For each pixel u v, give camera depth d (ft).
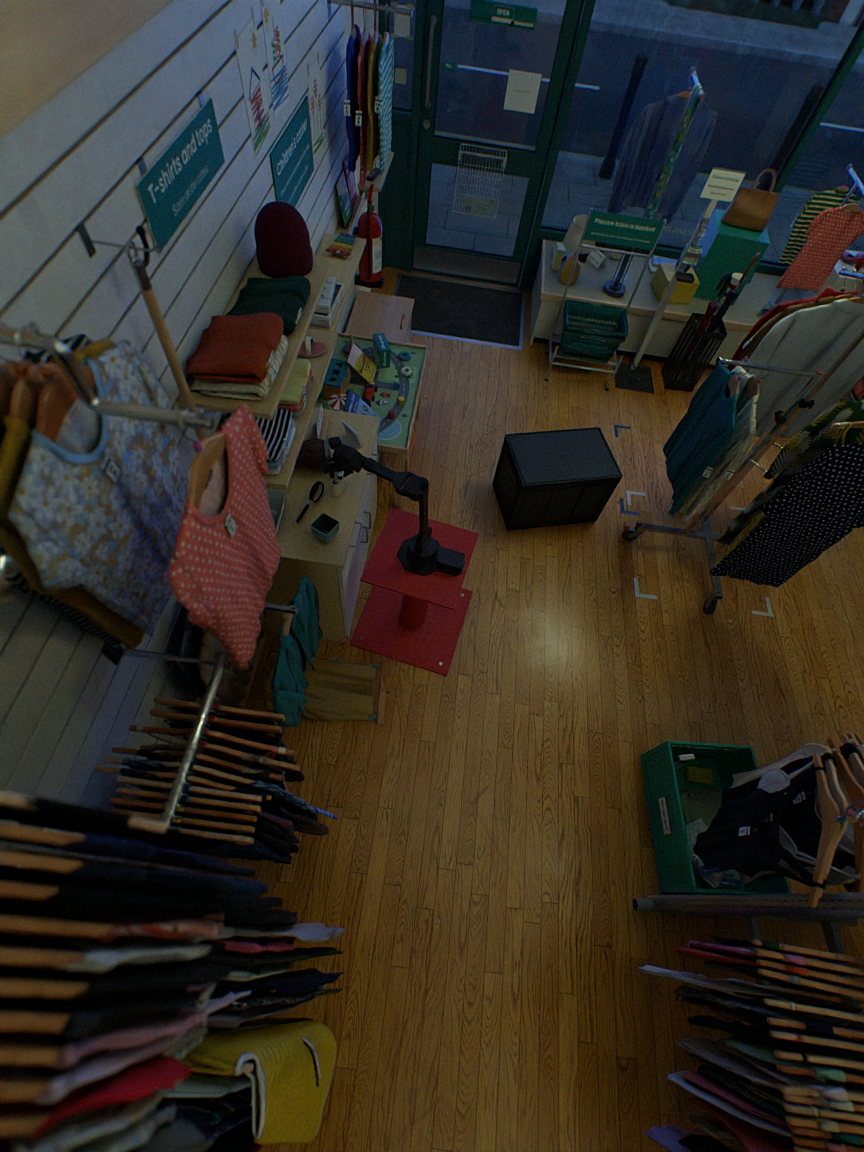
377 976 6.958
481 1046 6.690
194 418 2.908
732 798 7.027
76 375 2.740
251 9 5.322
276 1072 4.144
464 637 9.518
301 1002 5.143
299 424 6.342
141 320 4.290
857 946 7.592
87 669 4.271
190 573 3.227
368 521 9.385
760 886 7.526
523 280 14.924
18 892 1.868
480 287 15.011
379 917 7.287
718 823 6.495
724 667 9.651
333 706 8.649
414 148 12.628
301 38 6.759
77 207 3.428
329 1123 6.224
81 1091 1.966
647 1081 6.654
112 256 3.831
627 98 17.243
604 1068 6.682
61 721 4.043
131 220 3.980
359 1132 6.207
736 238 11.924
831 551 11.238
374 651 9.194
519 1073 6.590
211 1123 3.870
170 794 3.903
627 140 11.324
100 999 2.102
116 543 3.558
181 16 4.215
